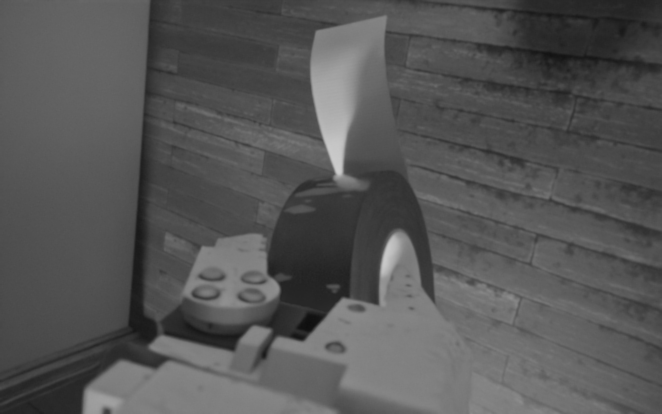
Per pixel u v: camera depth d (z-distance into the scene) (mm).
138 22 441
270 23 383
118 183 466
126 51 439
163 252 477
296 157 385
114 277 489
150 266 489
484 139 311
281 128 389
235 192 422
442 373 113
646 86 266
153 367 96
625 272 281
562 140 289
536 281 306
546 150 294
